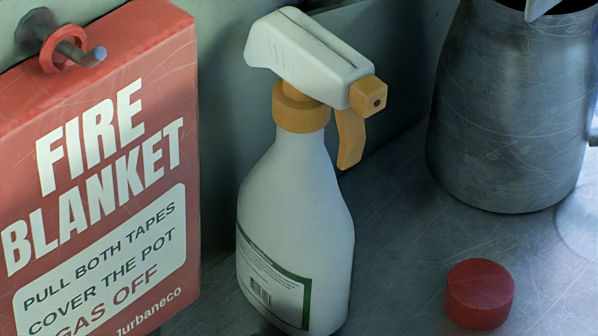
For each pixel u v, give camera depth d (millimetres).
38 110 674
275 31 778
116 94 709
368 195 1000
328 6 839
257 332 914
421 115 1056
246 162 911
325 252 850
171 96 747
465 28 922
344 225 853
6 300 734
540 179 967
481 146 952
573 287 947
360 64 756
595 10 889
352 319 923
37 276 743
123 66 701
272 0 836
